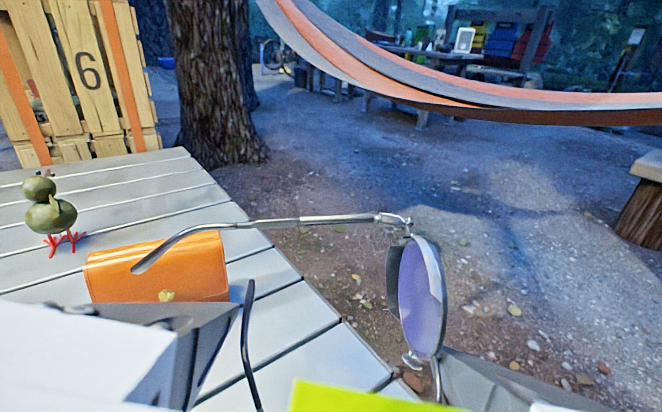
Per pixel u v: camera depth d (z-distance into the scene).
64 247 0.382
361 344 0.292
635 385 1.070
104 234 0.409
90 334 0.066
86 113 0.845
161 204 0.481
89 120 0.855
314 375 0.263
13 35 1.038
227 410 0.236
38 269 0.348
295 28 1.274
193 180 0.557
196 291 0.278
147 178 0.555
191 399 0.093
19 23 0.707
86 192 0.498
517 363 1.107
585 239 1.840
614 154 3.288
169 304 0.107
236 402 0.241
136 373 0.058
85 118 0.849
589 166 2.919
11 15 0.695
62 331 0.065
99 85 0.835
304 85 5.401
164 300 0.268
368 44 1.304
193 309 0.107
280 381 0.257
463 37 3.419
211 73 2.133
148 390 0.062
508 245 1.729
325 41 1.237
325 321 0.312
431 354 0.116
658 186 1.691
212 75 2.141
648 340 1.232
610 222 2.028
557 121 0.576
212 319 0.098
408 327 0.143
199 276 0.275
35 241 0.388
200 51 2.062
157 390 0.067
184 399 0.089
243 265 0.375
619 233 1.887
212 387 0.250
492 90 0.974
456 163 2.769
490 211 2.051
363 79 1.079
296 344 0.291
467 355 0.123
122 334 0.068
